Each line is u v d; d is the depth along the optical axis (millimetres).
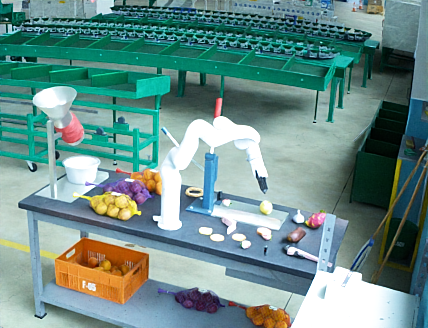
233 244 3040
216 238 3082
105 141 5591
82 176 3688
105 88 6058
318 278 2499
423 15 4056
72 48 8376
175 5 14807
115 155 6109
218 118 3028
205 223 3250
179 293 3722
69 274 3850
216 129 3042
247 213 3254
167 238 3117
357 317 2239
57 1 15672
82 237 4106
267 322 3472
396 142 5907
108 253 4060
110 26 9758
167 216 3163
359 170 5333
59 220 3485
